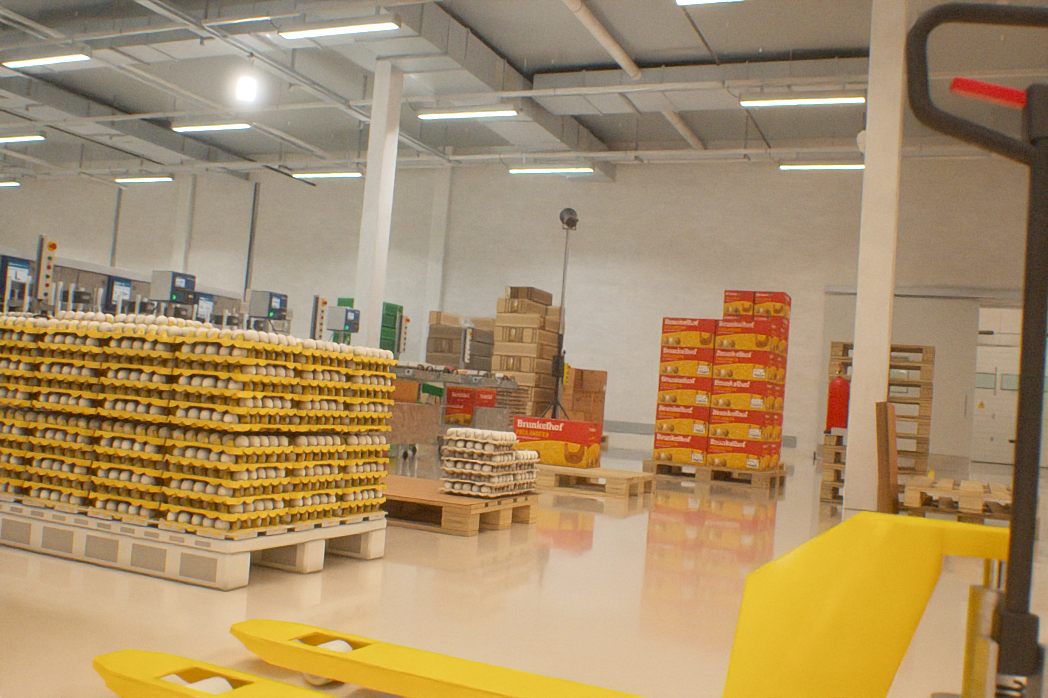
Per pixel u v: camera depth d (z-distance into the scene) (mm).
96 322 3224
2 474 3310
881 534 1407
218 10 12671
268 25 12358
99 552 3076
